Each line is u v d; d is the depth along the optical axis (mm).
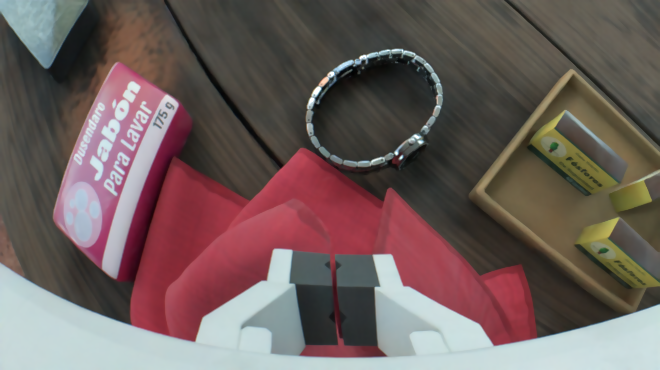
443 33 261
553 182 247
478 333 61
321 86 191
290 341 57
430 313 65
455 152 229
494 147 243
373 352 84
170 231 116
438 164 220
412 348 54
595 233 221
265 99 183
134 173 104
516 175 237
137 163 107
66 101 101
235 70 179
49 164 81
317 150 177
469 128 240
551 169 250
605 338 54
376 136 209
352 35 227
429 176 215
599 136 281
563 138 224
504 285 202
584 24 332
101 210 86
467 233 210
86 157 88
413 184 208
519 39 290
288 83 194
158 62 152
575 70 303
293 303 61
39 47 79
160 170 120
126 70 117
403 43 243
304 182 167
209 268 95
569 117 228
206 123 159
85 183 84
